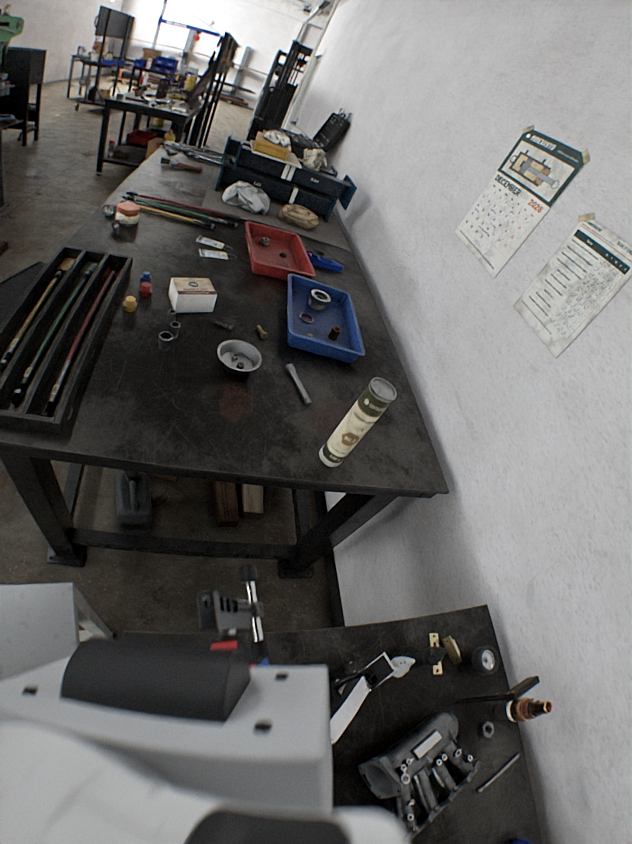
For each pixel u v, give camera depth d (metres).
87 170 3.174
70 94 5.469
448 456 1.027
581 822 0.396
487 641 0.682
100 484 1.427
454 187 1.112
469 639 0.671
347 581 1.430
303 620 1.431
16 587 0.463
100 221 1.063
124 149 3.403
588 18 0.534
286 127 5.137
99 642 0.125
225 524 1.529
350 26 2.721
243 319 1.015
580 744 0.477
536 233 0.791
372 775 0.430
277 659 0.523
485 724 0.543
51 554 1.164
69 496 1.190
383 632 0.619
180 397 0.763
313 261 1.409
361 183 1.874
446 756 0.449
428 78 1.300
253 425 0.798
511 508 0.795
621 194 0.564
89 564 1.219
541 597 0.669
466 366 1.005
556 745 0.520
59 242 2.256
